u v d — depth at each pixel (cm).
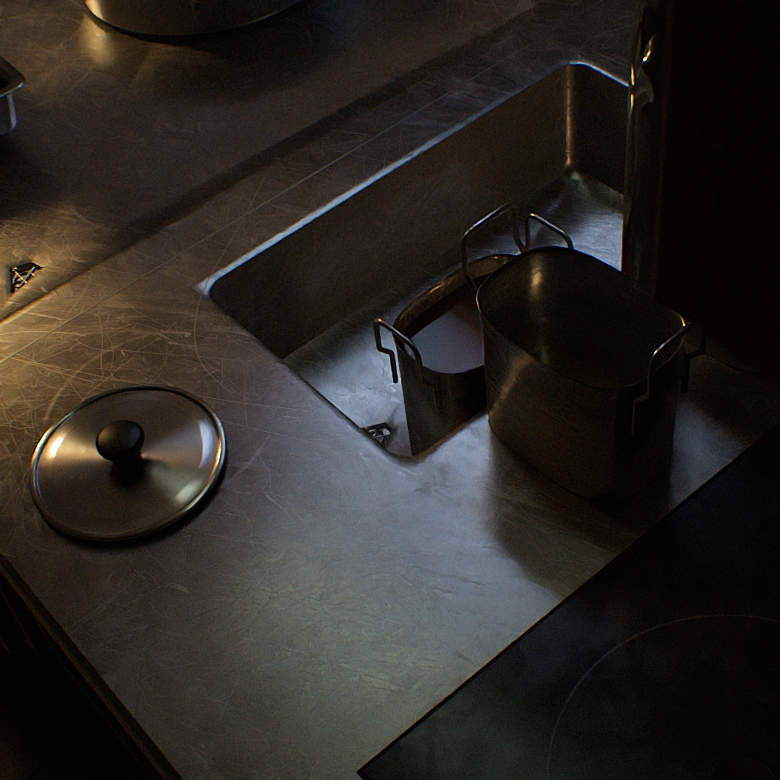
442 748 91.8
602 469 101.2
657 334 102.0
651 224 24.5
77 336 123.6
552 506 104.8
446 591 100.5
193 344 121.3
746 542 100.5
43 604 103.6
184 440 112.2
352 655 97.6
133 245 131.5
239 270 128.3
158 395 116.3
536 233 148.9
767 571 98.6
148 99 150.7
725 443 107.2
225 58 154.6
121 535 106.2
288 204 133.3
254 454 111.6
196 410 114.6
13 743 201.9
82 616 102.5
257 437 112.9
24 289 131.0
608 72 142.5
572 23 149.4
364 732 93.4
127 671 98.7
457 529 104.3
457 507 105.7
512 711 93.1
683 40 21.0
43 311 126.4
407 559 102.9
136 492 108.9
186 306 124.8
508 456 108.6
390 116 141.3
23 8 166.9
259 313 133.6
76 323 124.8
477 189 146.1
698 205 22.9
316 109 146.0
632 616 97.2
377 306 143.4
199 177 140.1
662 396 98.1
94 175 142.2
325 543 104.7
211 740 94.2
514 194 151.1
